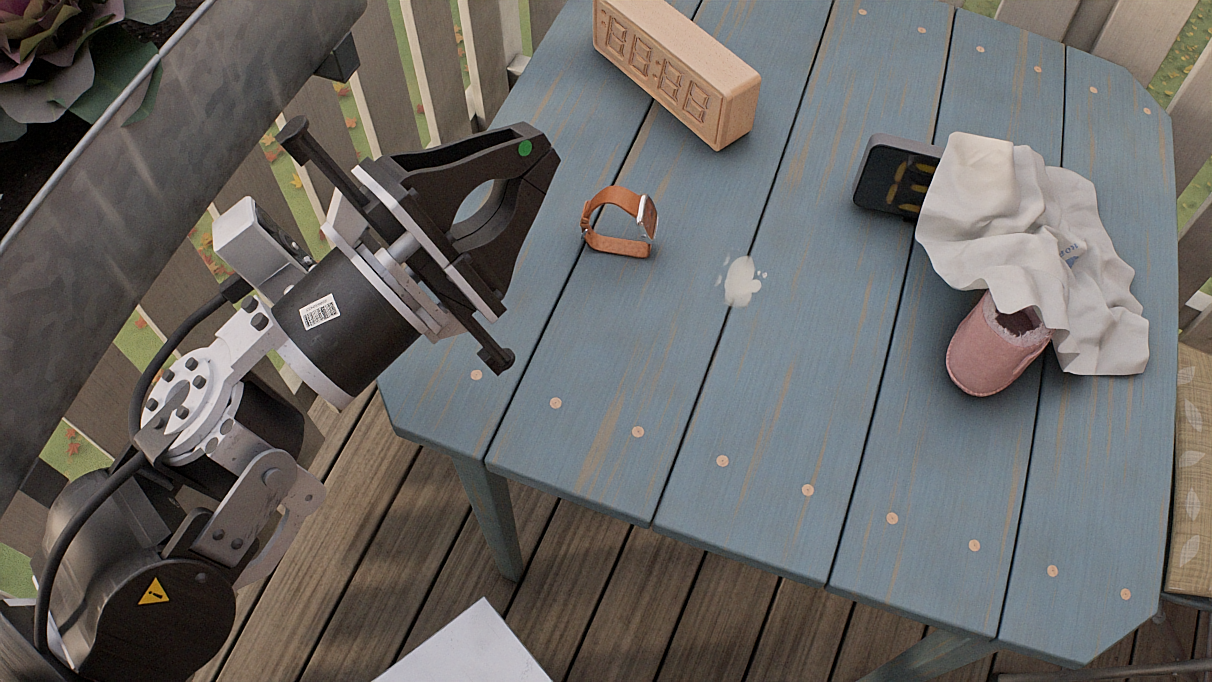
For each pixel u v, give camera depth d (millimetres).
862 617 1308
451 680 834
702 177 814
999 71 886
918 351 722
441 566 1373
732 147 832
